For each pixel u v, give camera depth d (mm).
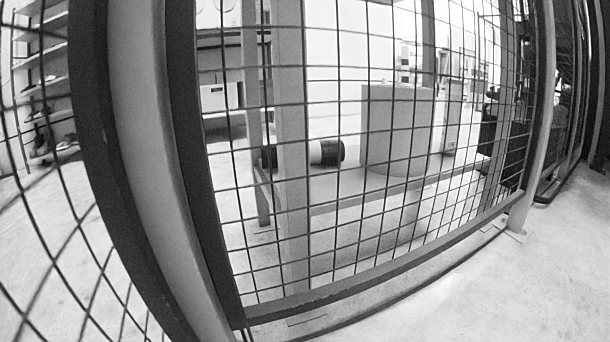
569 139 822
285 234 412
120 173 145
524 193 553
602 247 374
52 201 910
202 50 2041
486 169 660
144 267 163
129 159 162
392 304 460
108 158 130
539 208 721
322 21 2334
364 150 593
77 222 107
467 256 546
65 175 1303
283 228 420
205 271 256
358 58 2621
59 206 866
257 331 427
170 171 181
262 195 749
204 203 215
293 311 311
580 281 323
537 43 424
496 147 607
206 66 2109
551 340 236
